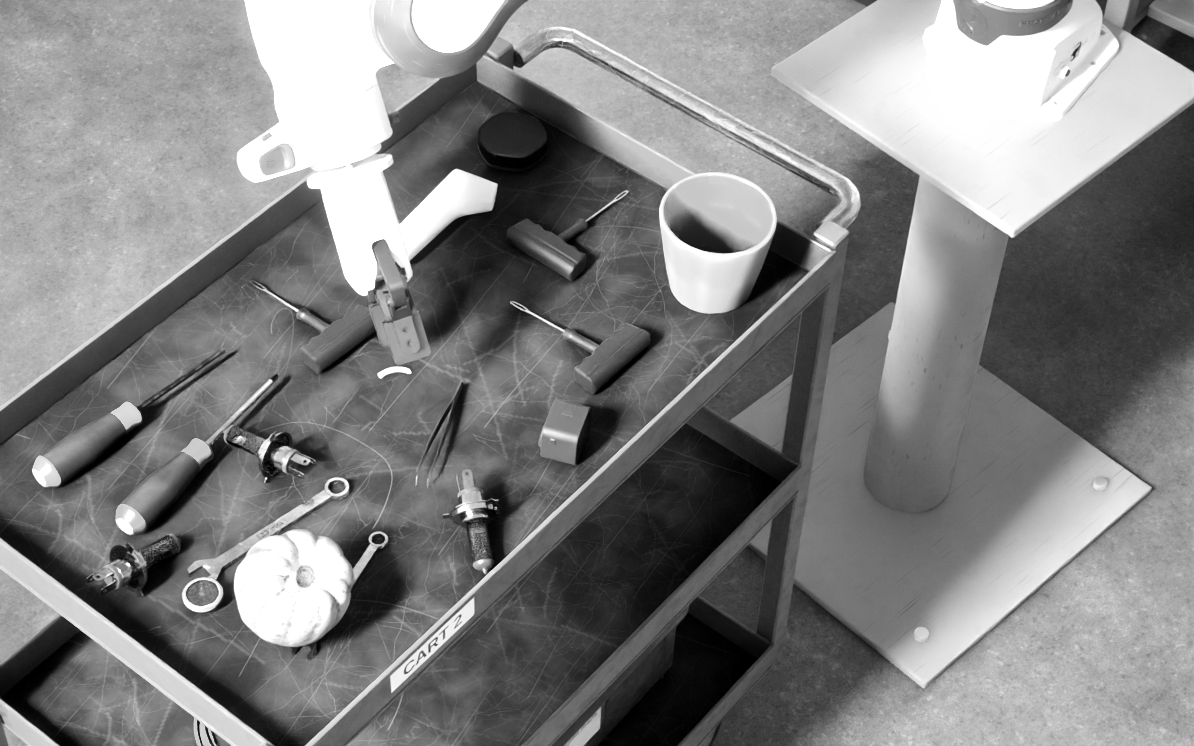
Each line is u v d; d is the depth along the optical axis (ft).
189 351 6.798
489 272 7.046
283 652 6.097
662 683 8.591
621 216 7.224
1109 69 8.219
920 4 8.433
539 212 7.226
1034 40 7.829
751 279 6.856
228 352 6.799
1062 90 8.090
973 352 9.100
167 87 11.547
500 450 6.578
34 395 6.552
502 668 7.330
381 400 6.691
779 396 10.233
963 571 9.615
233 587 6.233
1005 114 8.014
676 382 6.768
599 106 11.538
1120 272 10.860
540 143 7.336
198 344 6.817
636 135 11.403
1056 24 7.863
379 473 6.510
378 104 6.302
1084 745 9.109
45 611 9.404
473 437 6.607
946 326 8.918
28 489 6.438
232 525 6.373
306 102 6.207
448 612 6.038
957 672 9.325
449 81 7.493
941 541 9.717
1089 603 9.572
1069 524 9.796
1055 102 8.077
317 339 6.754
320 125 6.221
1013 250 10.939
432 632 5.999
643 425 6.654
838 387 10.278
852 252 10.901
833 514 9.797
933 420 9.349
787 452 7.769
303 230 7.145
